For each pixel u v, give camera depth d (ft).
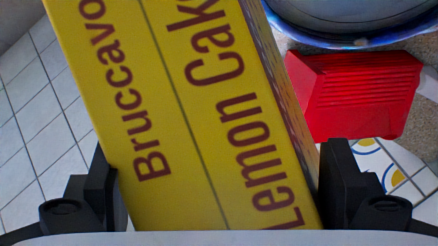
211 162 0.808
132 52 0.798
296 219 0.810
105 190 0.773
